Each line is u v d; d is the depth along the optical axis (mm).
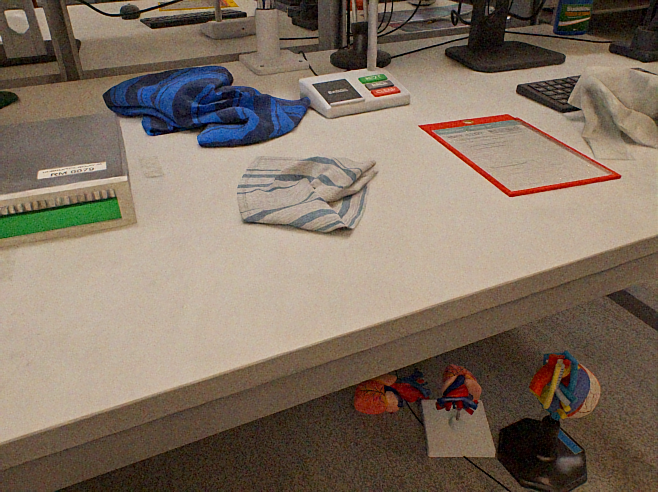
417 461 1296
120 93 877
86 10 1770
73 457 406
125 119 897
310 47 1334
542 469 1251
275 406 471
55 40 1046
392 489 1236
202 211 632
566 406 1127
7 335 456
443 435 1332
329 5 1234
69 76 1115
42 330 461
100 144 670
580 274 554
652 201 640
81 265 542
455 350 1608
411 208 632
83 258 553
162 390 404
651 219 605
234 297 496
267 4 1118
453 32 1479
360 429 1375
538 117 882
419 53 1243
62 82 1082
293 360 443
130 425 405
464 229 591
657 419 1390
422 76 1087
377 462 1295
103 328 462
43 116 914
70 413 387
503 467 1279
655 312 1329
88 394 401
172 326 464
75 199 581
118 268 537
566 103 902
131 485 1252
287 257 550
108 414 391
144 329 461
